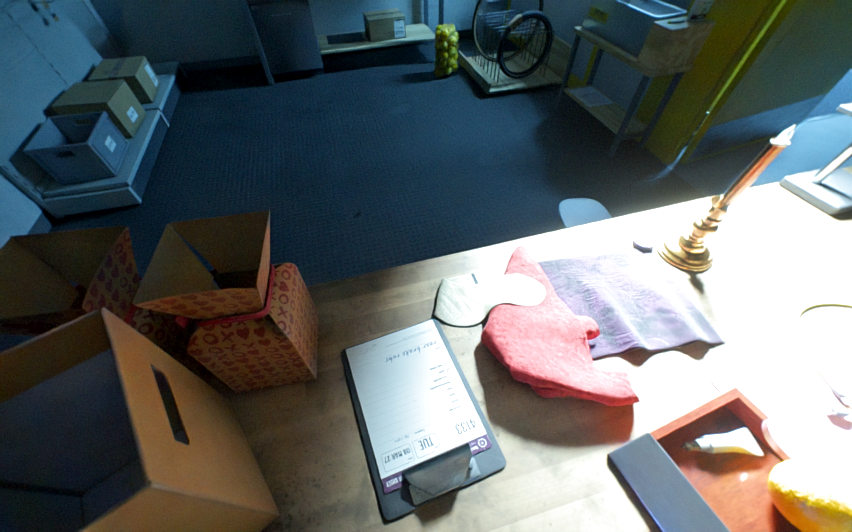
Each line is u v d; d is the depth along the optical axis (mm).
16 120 2033
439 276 638
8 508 356
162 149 2633
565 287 613
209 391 443
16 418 329
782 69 1984
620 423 471
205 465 309
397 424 474
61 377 330
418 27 3632
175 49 3391
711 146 2289
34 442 356
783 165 2295
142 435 249
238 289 343
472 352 542
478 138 2611
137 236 2041
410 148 2548
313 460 453
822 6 1751
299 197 2226
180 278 396
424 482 422
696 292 601
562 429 468
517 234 1966
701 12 1833
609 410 482
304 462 452
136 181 2236
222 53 3501
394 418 479
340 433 473
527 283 606
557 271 636
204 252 431
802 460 383
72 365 328
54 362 316
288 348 437
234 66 3606
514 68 3280
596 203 1691
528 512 412
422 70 3428
